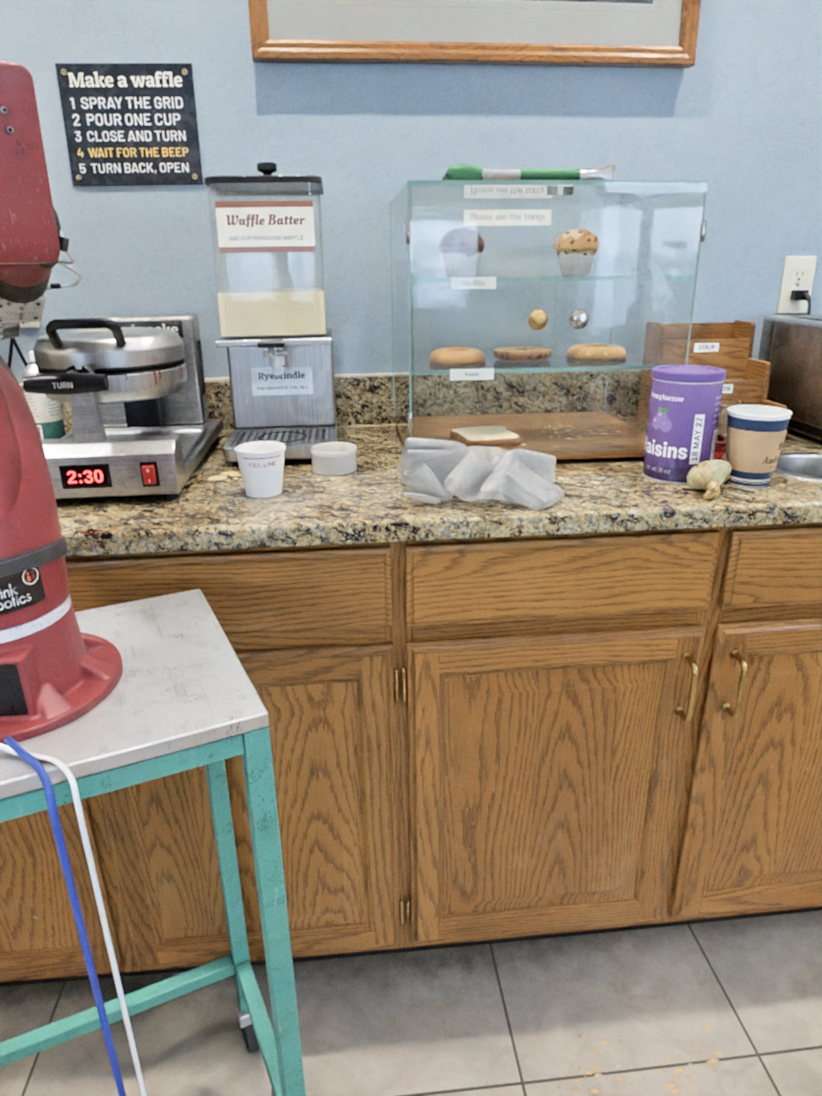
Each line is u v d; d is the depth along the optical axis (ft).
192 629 2.753
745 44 4.512
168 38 4.215
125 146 4.377
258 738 2.247
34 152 2.100
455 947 4.591
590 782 3.839
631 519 3.250
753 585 3.508
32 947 3.908
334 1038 4.047
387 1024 4.121
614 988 4.308
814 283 5.081
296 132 4.452
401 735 3.693
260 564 3.227
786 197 4.860
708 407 3.480
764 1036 4.014
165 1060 3.937
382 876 3.925
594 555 3.369
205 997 4.286
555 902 4.153
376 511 3.270
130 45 4.209
